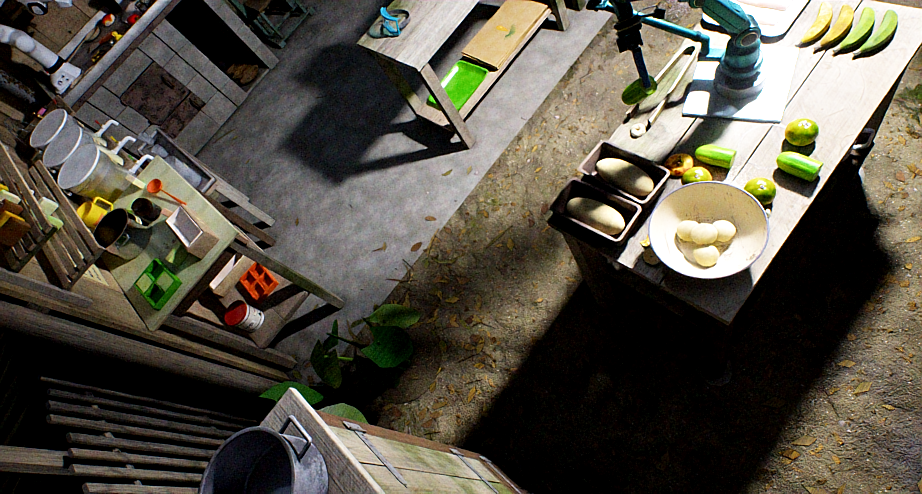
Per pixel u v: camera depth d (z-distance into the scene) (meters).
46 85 3.697
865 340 1.929
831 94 1.510
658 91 1.741
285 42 4.329
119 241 2.271
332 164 3.463
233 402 2.806
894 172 2.136
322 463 0.932
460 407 2.412
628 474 2.036
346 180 3.346
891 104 2.257
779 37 1.655
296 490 0.844
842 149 1.433
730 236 1.406
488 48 3.056
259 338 2.638
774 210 1.432
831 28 1.599
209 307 2.964
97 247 1.852
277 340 2.997
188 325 2.273
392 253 2.950
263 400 2.854
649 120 1.673
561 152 2.807
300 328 2.970
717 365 1.883
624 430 2.108
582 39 3.096
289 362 2.830
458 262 2.756
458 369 2.496
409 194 3.091
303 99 3.895
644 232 1.548
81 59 3.660
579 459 2.126
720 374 2.042
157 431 2.072
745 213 1.403
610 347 2.270
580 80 2.969
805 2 1.645
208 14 3.978
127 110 3.640
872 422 1.820
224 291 2.844
